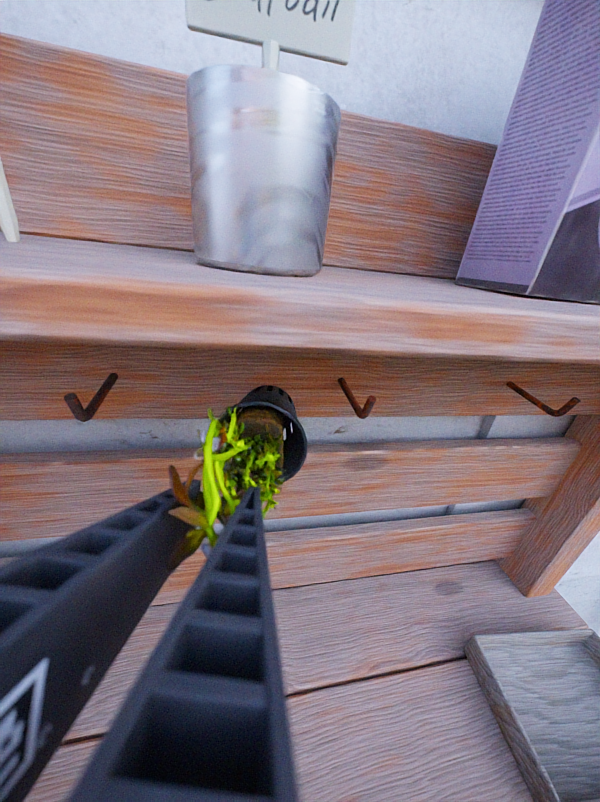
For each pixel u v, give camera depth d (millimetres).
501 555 465
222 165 109
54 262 95
